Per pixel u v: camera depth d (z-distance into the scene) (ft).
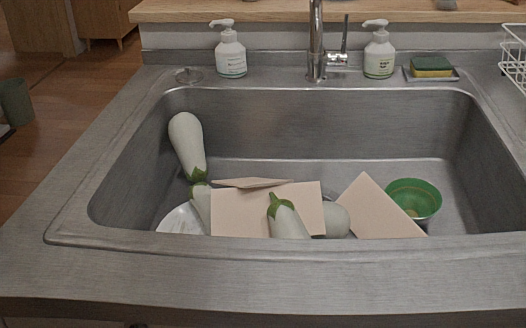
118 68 9.421
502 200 2.153
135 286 1.399
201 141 2.805
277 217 2.056
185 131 2.741
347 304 1.352
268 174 2.936
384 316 1.318
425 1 3.252
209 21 3.072
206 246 1.591
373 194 2.464
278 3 3.207
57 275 1.422
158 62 3.272
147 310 1.340
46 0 9.759
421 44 3.214
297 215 2.094
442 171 2.927
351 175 2.921
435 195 2.486
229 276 1.464
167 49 3.255
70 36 9.769
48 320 1.552
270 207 2.110
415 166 2.996
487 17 3.017
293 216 2.065
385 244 1.604
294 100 2.934
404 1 3.249
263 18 3.055
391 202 2.359
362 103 2.932
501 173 2.206
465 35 3.178
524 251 1.517
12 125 6.954
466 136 2.790
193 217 2.469
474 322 1.335
